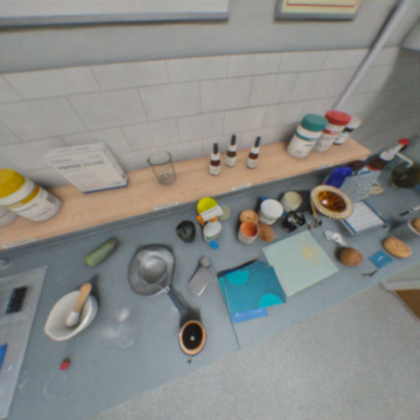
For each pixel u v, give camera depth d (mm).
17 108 280
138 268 512
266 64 353
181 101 363
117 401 386
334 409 927
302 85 423
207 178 450
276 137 559
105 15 229
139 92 322
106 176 379
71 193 414
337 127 451
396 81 515
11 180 285
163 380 410
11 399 381
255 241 651
